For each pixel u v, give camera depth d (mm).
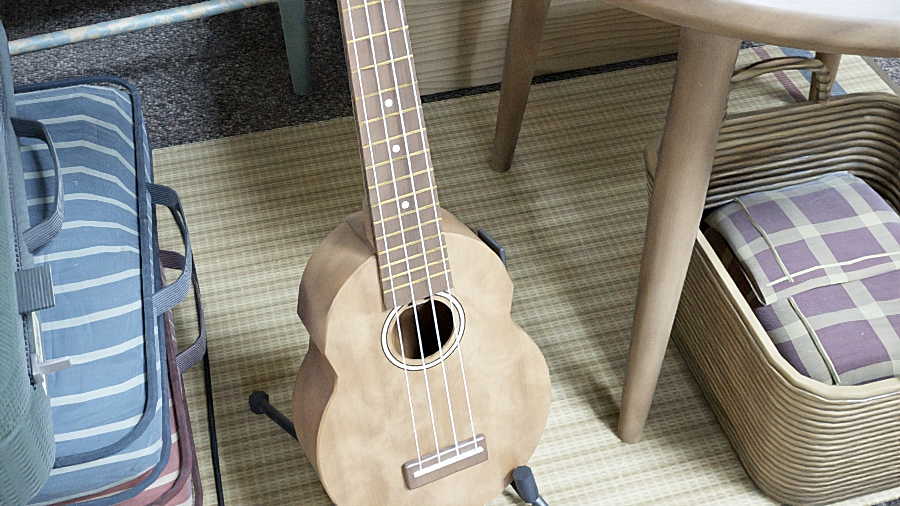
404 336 811
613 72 1348
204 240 1144
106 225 898
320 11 1464
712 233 998
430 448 790
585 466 938
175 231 1154
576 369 1014
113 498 784
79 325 812
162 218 1169
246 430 969
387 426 767
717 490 919
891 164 1040
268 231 1152
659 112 1289
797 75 1338
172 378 916
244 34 1427
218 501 914
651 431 963
